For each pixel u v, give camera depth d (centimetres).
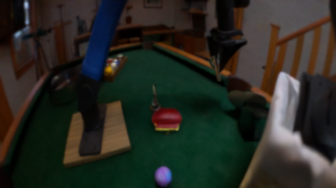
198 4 287.8
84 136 29.8
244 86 60.6
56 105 44.2
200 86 61.7
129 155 30.4
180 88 59.2
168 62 89.3
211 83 65.2
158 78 67.2
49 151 25.5
